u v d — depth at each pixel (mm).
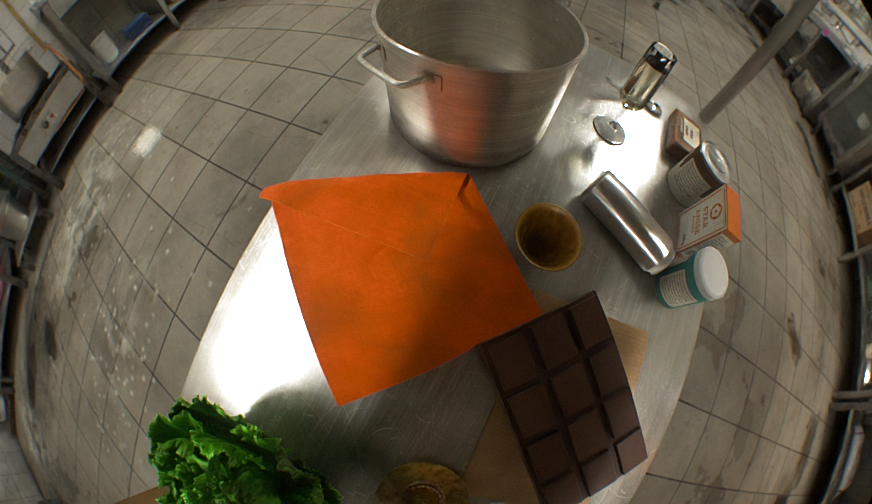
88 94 770
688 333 368
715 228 308
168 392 526
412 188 423
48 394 460
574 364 335
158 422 220
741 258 604
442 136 374
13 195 459
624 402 311
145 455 466
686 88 792
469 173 440
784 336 523
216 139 717
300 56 800
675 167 416
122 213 666
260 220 641
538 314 377
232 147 704
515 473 324
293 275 401
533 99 297
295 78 768
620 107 486
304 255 408
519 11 363
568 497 279
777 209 655
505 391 330
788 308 548
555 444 301
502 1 359
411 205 424
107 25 711
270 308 390
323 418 351
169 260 619
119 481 420
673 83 793
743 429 461
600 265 401
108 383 515
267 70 790
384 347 375
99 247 636
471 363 370
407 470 326
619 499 302
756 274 588
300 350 375
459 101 302
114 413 491
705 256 292
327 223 420
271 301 392
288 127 713
